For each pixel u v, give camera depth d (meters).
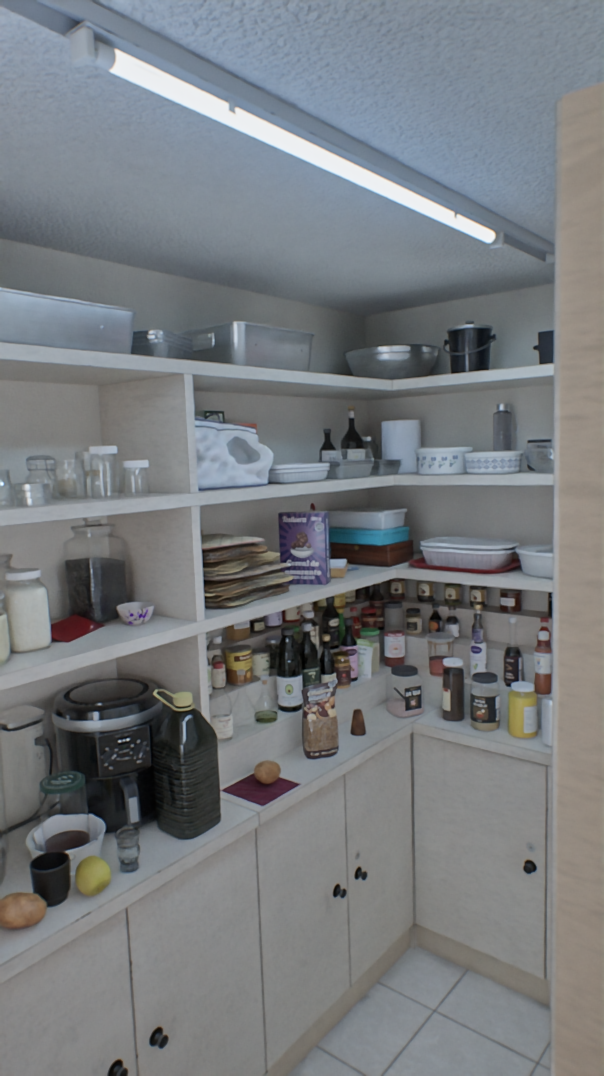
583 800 0.567
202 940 1.873
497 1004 2.463
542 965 2.422
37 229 1.802
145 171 1.461
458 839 2.571
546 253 2.178
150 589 2.064
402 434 2.861
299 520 2.426
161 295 2.272
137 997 1.716
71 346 1.674
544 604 2.770
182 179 1.510
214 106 1.088
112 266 2.129
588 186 0.515
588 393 0.531
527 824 2.399
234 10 0.941
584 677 0.556
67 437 2.041
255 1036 2.054
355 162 1.375
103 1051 1.647
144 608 1.911
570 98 0.516
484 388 2.716
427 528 3.049
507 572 2.550
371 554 2.786
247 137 1.320
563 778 0.575
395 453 2.876
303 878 2.191
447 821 2.591
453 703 2.591
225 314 2.488
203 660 1.982
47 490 1.643
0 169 1.426
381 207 1.728
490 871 2.505
